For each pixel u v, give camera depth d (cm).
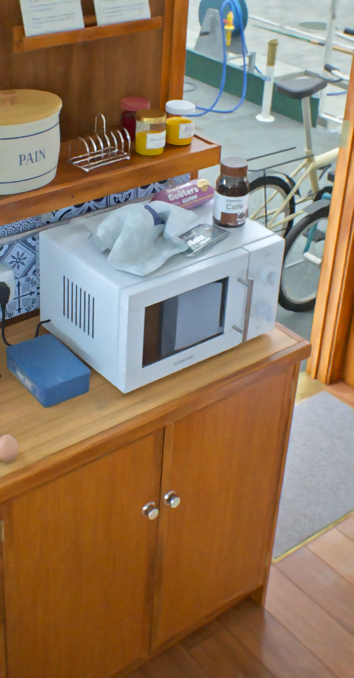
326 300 343.5
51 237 206.4
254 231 212.8
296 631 255.9
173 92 247.4
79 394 198.1
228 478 225.2
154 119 221.5
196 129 600.1
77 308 203.7
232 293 206.3
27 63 217.0
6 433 186.6
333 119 594.8
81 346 206.8
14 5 208.7
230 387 205.8
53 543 193.4
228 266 201.6
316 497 302.4
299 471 313.2
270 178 412.8
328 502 300.6
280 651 249.9
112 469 195.7
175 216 199.4
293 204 429.9
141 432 192.5
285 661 247.2
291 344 219.1
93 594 209.6
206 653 248.5
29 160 201.2
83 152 222.7
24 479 176.0
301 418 338.6
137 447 198.0
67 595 203.7
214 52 627.1
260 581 256.1
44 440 185.1
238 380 206.6
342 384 358.8
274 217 419.6
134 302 187.6
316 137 595.5
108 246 199.7
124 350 192.5
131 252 197.8
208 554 233.6
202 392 201.1
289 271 437.0
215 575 239.9
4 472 176.5
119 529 205.8
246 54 631.3
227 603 249.5
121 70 235.1
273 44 595.6
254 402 218.9
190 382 204.2
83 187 210.8
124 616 221.1
